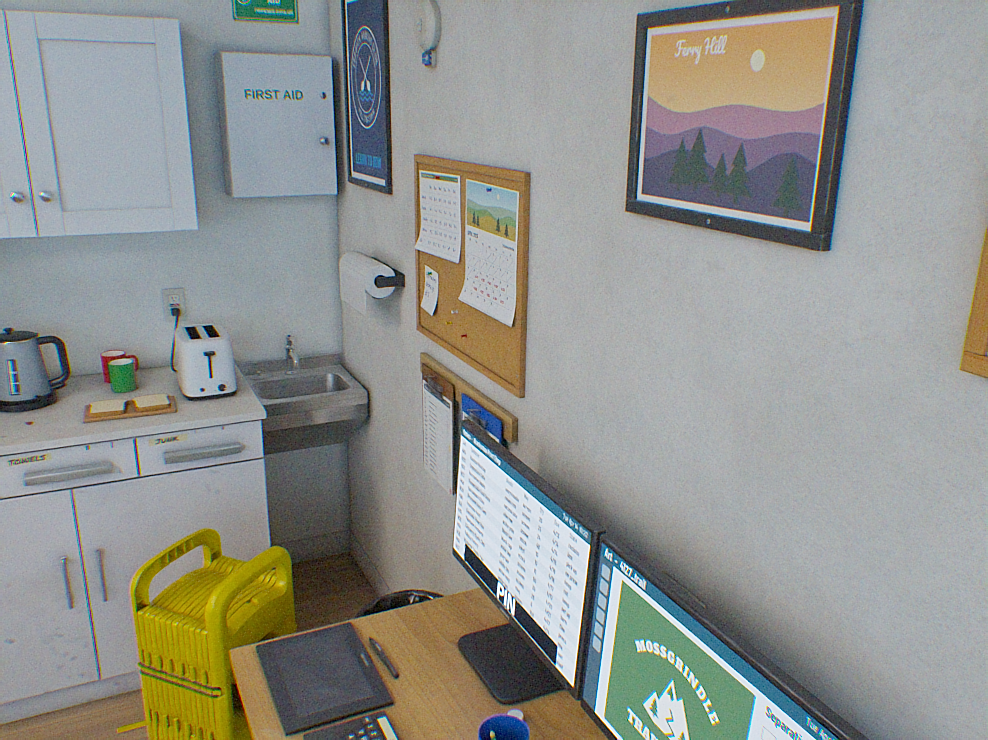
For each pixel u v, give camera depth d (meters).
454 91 2.081
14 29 2.334
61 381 2.687
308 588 3.323
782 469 1.216
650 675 1.233
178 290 2.998
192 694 1.940
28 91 2.389
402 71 2.382
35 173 2.452
